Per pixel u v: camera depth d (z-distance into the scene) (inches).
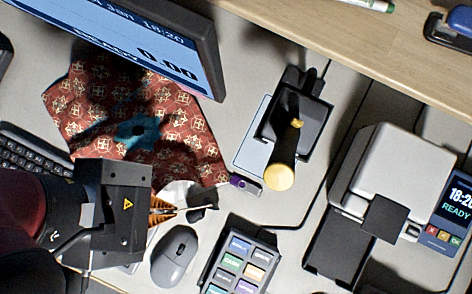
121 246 13.48
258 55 27.30
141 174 18.84
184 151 26.98
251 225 26.84
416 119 26.93
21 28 27.38
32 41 27.35
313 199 26.91
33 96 27.20
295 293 26.66
